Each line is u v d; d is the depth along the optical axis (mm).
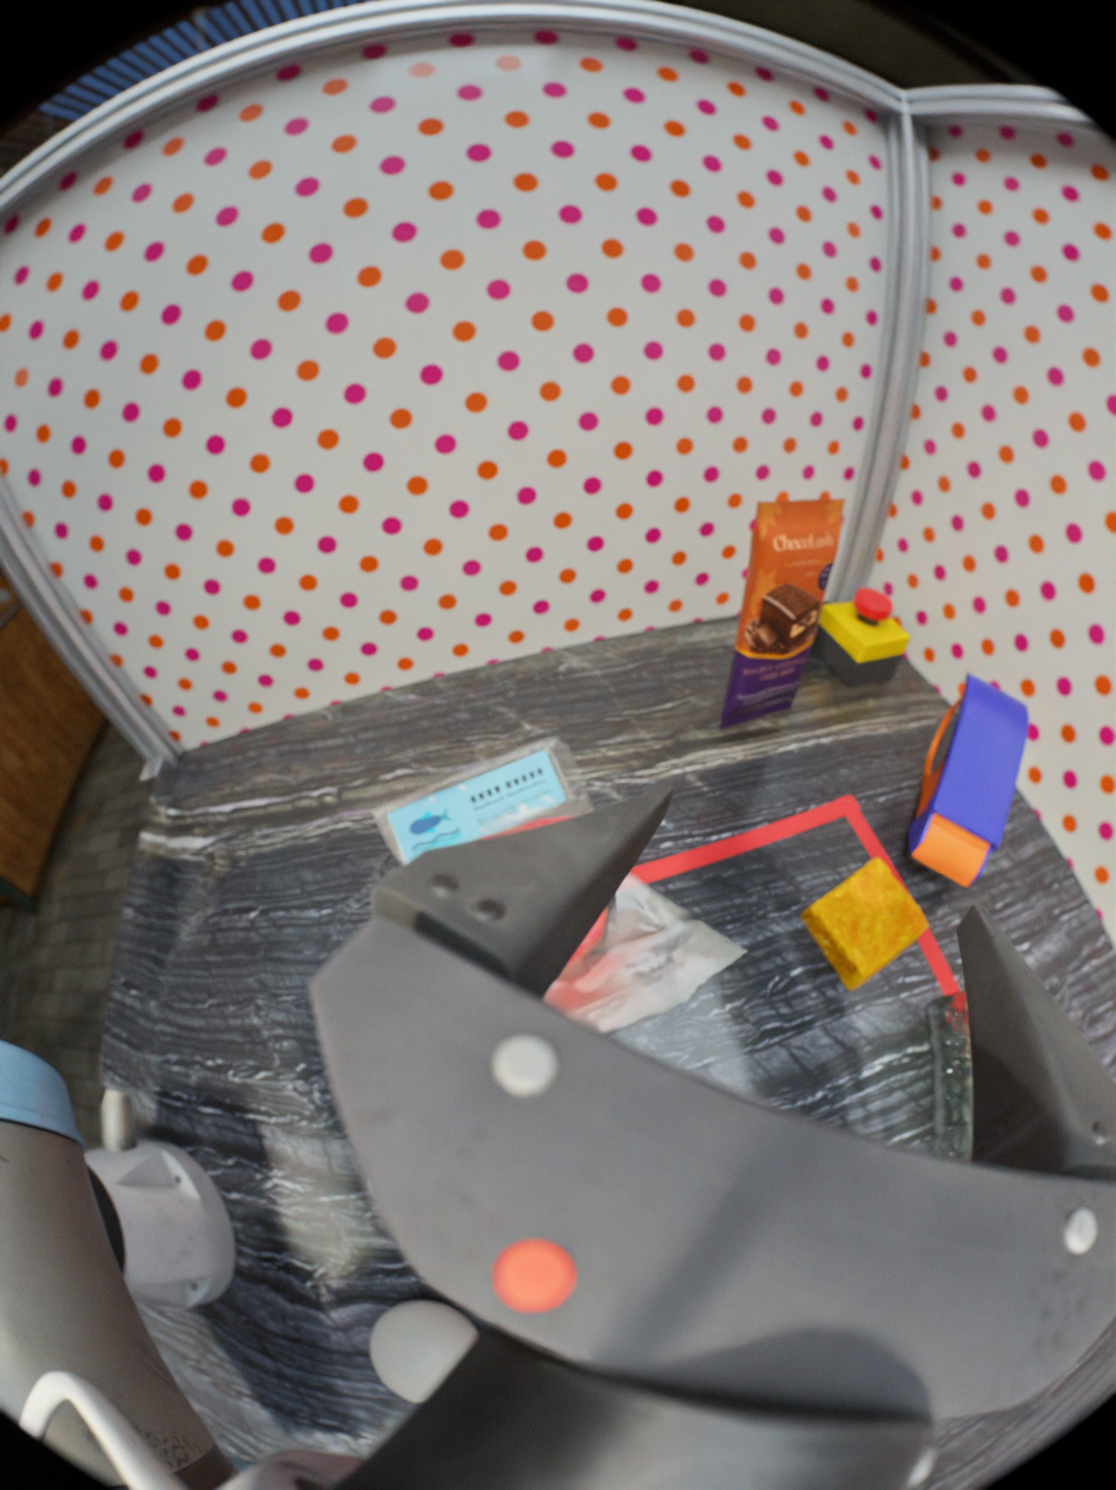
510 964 61
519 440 324
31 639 1406
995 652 319
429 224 182
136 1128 212
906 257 186
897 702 400
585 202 184
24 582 242
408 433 300
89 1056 918
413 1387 97
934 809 266
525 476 348
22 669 1351
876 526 410
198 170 91
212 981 292
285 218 149
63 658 302
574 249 213
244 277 173
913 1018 231
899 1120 193
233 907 332
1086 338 102
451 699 455
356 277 200
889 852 307
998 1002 66
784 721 398
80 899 1290
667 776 374
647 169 162
